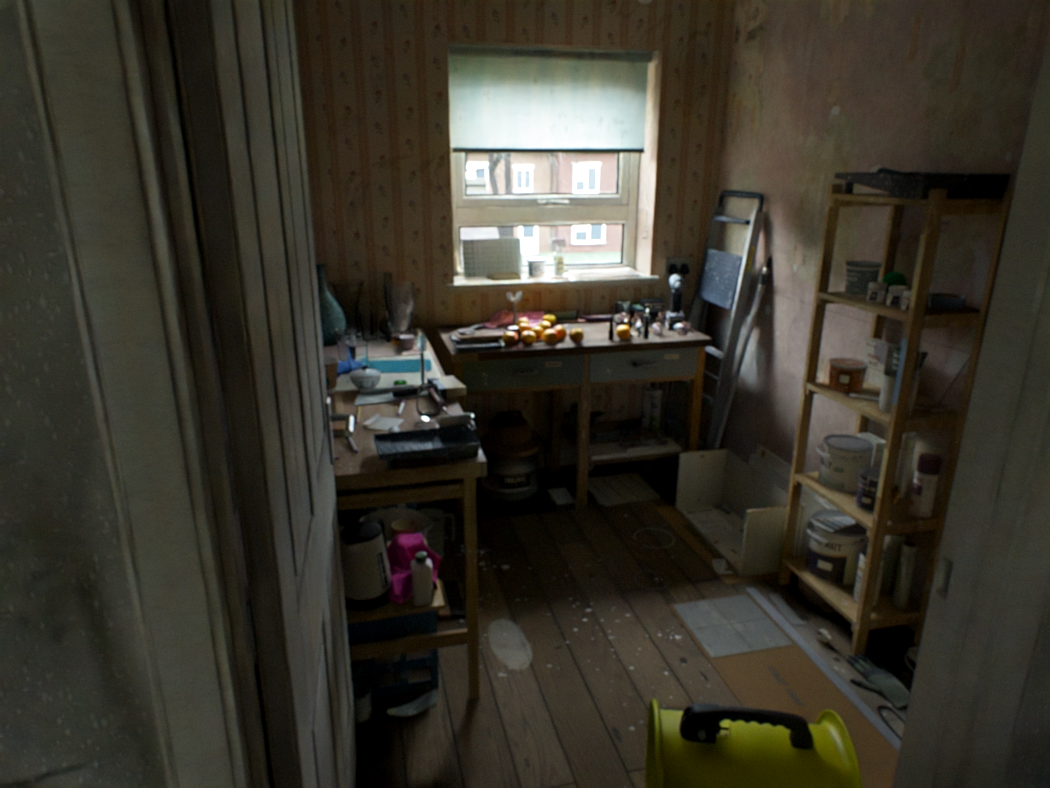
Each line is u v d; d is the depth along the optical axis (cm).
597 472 378.7
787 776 147.1
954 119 220.5
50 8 51.1
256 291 78.0
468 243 361.1
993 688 98.3
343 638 177.2
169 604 66.6
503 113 333.6
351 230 326.1
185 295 63.4
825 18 274.1
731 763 149.4
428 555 231.9
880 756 199.2
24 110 54.0
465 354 299.3
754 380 340.0
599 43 326.8
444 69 314.9
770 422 329.4
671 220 360.4
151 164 56.9
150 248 58.1
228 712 73.3
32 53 51.7
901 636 249.3
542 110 337.3
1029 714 103.5
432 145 323.2
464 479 196.9
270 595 82.1
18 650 66.3
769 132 314.2
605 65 338.2
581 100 340.2
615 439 358.4
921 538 245.5
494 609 263.6
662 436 357.3
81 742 70.5
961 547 98.2
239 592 73.7
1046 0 190.3
